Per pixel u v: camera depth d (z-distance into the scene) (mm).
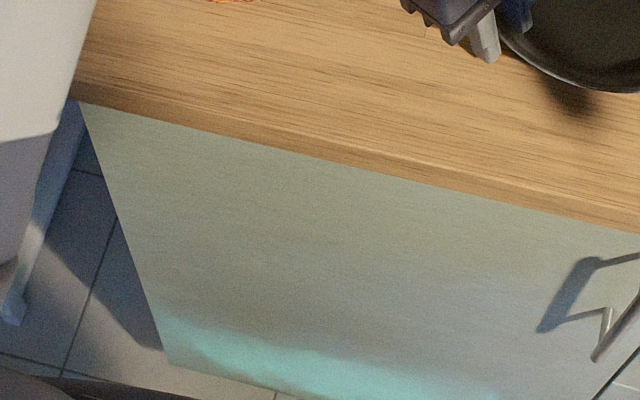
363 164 797
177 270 1187
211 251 1112
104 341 1655
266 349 1358
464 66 803
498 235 915
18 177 378
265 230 1030
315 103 789
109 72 797
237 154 905
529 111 789
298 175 911
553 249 913
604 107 791
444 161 773
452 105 790
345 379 1386
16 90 352
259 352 1377
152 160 957
